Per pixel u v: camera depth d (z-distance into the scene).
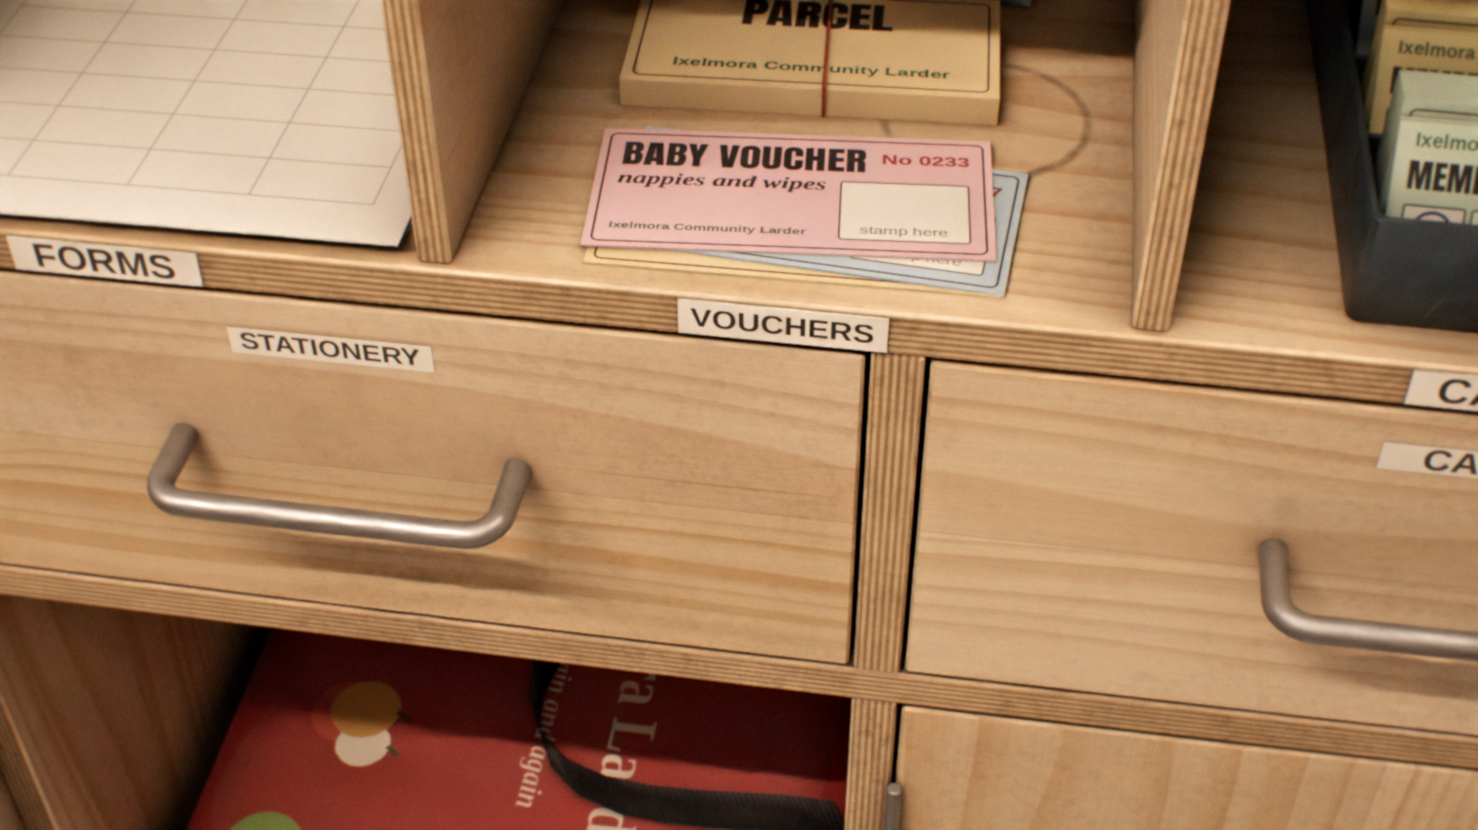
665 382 0.664
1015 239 0.656
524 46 0.716
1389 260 0.604
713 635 0.750
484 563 0.742
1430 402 0.615
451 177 0.637
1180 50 0.550
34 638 0.883
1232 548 0.674
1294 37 0.752
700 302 0.636
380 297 0.658
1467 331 0.618
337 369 0.685
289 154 0.687
